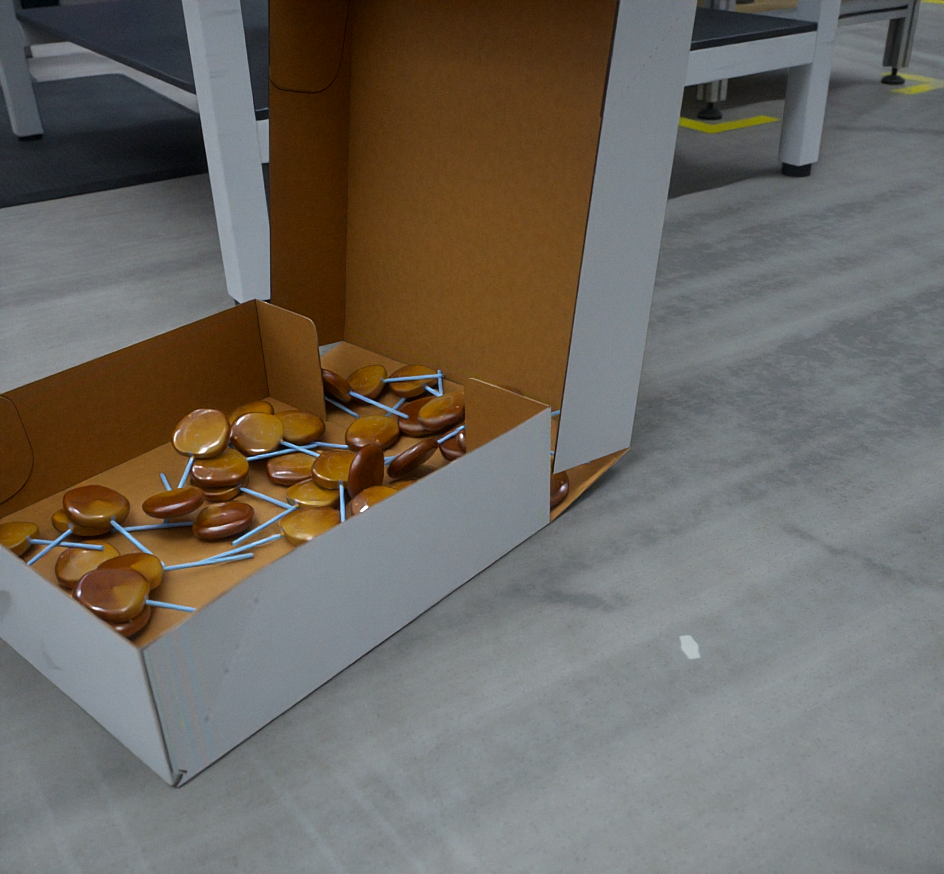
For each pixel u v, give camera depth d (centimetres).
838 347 110.1
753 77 237.7
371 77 96.5
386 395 100.0
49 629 63.5
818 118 162.3
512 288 91.9
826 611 72.5
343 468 85.9
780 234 142.3
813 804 58.0
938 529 80.7
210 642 58.7
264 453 89.5
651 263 80.9
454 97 90.6
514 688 66.6
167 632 55.8
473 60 88.1
